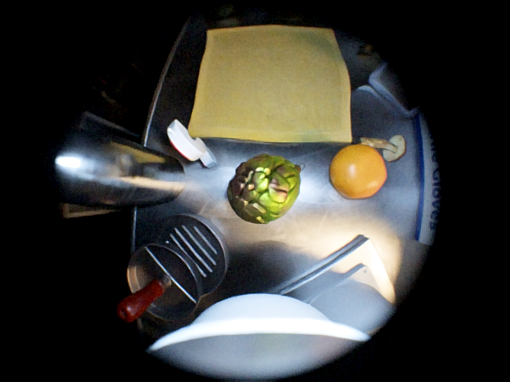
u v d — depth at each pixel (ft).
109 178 0.269
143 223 0.653
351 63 0.521
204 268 0.594
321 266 0.530
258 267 0.567
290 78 0.548
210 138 0.609
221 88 0.592
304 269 0.539
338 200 0.528
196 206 0.611
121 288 2.400
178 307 0.523
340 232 0.523
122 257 4.378
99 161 0.242
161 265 0.546
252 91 0.574
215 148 0.605
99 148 0.243
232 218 0.587
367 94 0.511
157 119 0.657
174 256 0.546
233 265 0.582
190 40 0.652
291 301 0.182
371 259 0.471
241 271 0.576
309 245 0.540
